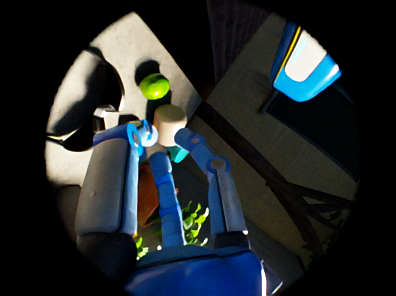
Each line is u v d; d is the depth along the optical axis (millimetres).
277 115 1197
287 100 1174
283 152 1139
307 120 1139
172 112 330
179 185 983
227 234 68
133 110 282
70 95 161
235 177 1239
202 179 1313
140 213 365
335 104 1060
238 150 664
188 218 376
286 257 979
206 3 352
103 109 191
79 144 186
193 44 763
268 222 1176
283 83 160
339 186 1024
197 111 717
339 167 1024
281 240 1148
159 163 136
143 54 217
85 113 198
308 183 1092
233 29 656
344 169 1036
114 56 180
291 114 1170
